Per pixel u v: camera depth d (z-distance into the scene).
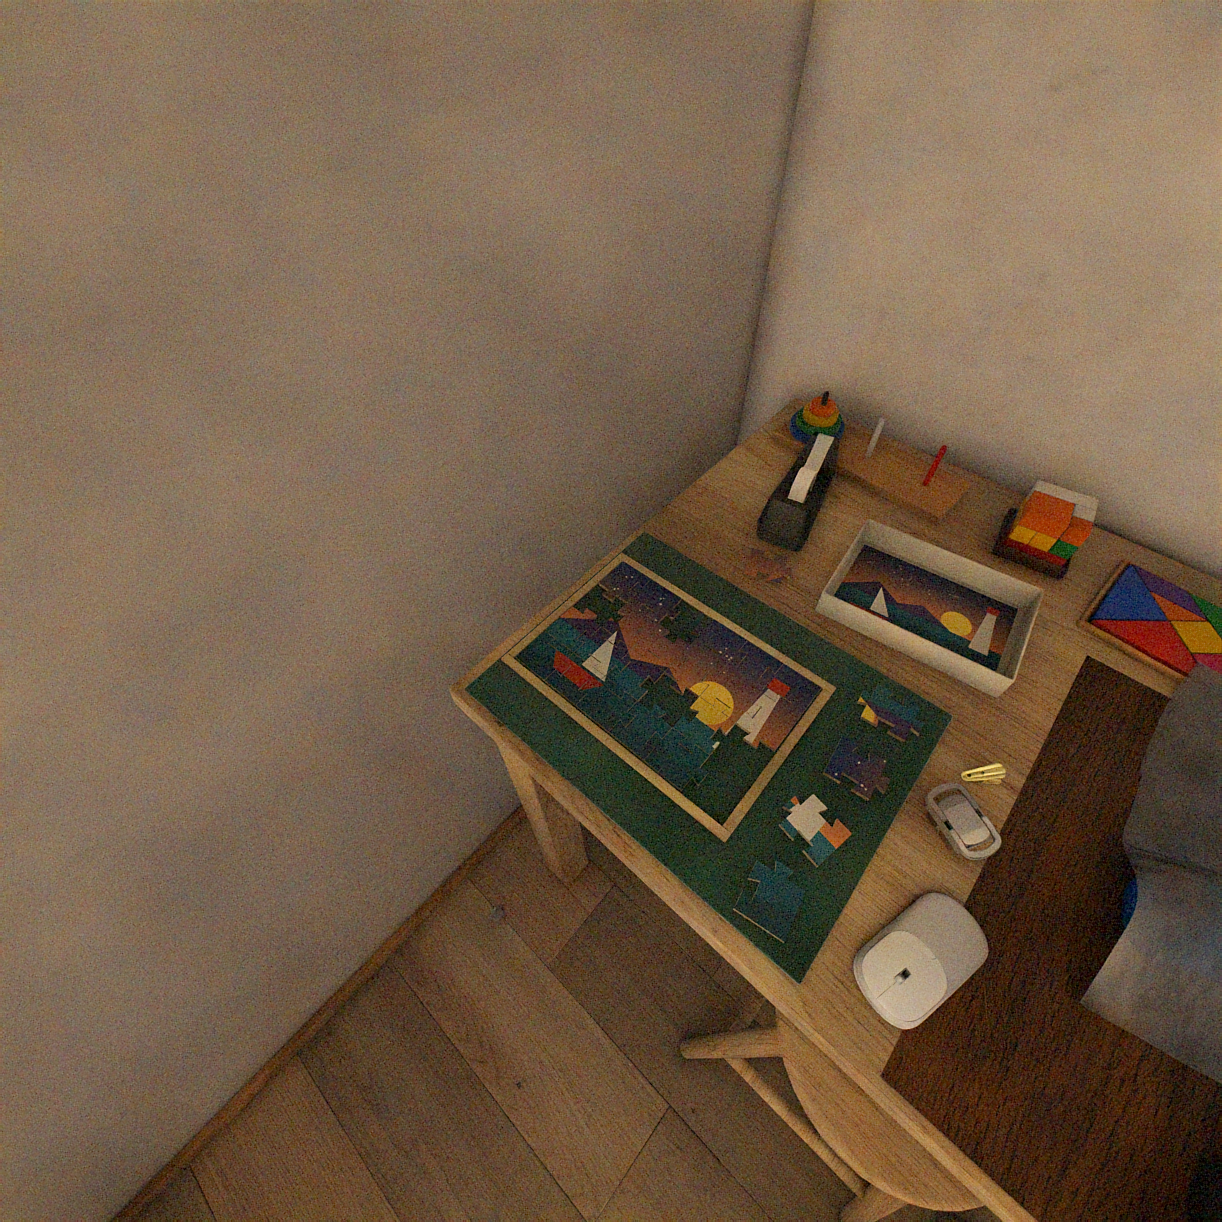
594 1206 0.914
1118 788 0.552
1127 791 0.550
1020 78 0.579
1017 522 0.703
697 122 0.612
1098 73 0.543
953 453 0.847
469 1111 0.984
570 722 0.597
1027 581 0.704
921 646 0.623
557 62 0.467
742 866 0.511
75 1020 0.618
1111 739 0.581
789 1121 0.848
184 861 0.615
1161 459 0.686
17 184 0.293
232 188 0.356
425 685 0.772
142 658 0.468
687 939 1.131
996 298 0.700
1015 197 0.634
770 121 0.698
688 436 0.956
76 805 0.491
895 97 0.652
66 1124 0.694
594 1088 0.999
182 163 0.334
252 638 0.535
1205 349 0.605
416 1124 0.976
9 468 0.347
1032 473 0.791
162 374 0.379
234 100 0.336
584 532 0.870
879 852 0.522
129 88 0.304
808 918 0.486
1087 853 0.518
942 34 0.597
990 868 0.512
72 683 0.437
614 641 0.650
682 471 1.005
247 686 0.558
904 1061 0.433
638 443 0.853
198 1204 0.923
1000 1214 0.395
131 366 0.365
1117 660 0.636
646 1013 1.061
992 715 0.600
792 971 0.464
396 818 0.896
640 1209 0.911
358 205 0.413
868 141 0.693
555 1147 0.955
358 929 0.994
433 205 0.452
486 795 1.099
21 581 0.381
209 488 0.438
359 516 0.553
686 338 0.804
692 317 0.789
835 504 0.790
